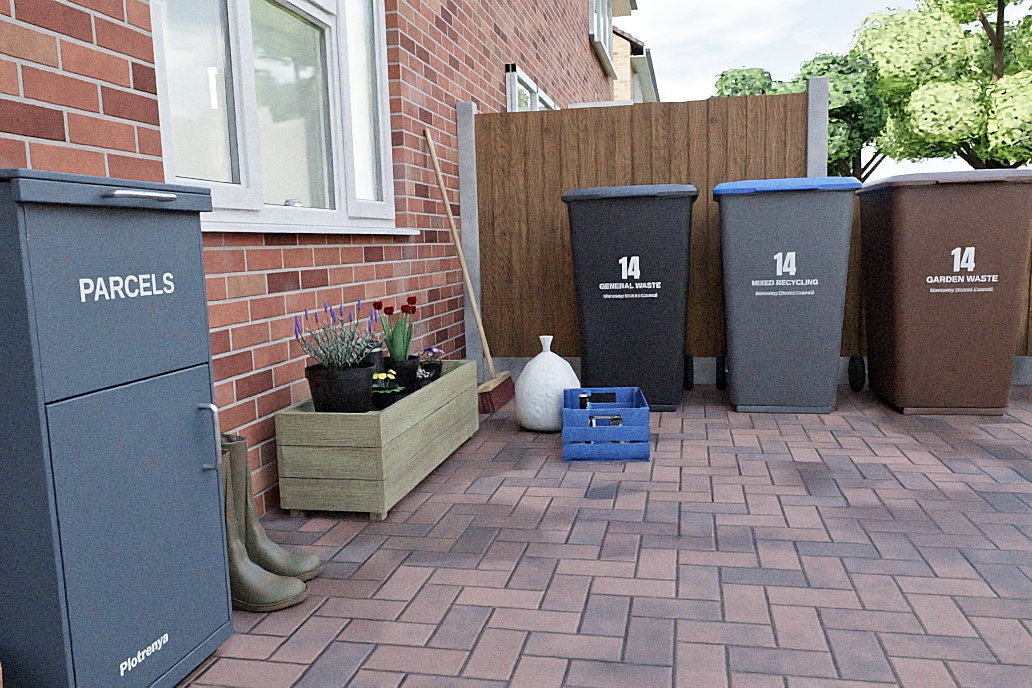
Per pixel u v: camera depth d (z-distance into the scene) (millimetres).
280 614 1820
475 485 2751
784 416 3650
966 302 3460
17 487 1197
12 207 1135
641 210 3666
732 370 3736
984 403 3525
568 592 1886
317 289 2875
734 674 1510
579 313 3821
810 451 3046
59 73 1700
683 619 1734
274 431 2573
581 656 1593
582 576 1974
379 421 2363
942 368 3528
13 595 1224
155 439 1424
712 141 4357
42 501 1191
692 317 4501
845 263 3534
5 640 1239
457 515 2450
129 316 1360
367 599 1883
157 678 1436
